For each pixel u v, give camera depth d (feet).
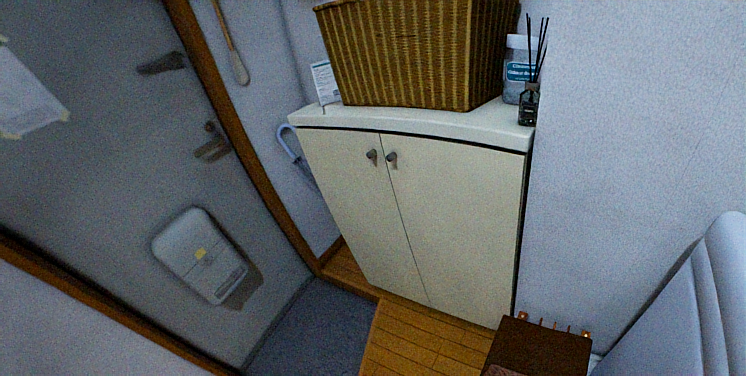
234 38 1.395
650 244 1.969
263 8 1.484
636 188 1.662
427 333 3.754
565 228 2.112
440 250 2.705
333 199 2.570
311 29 1.915
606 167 1.619
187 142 1.559
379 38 1.317
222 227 2.368
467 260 2.699
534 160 1.731
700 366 1.099
